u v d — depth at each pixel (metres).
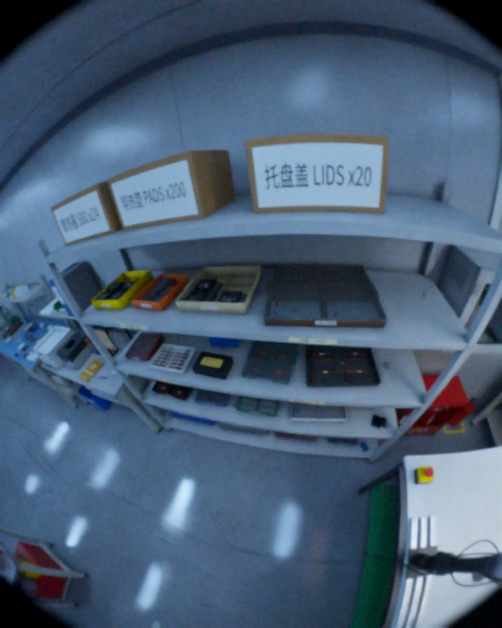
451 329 0.633
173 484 1.442
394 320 0.712
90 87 0.527
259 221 0.506
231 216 0.585
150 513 1.243
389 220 0.451
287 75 0.555
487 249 0.380
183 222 0.616
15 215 1.216
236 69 0.562
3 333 2.104
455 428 1.413
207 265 1.212
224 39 0.460
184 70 0.573
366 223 0.448
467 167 0.572
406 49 0.341
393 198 0.687
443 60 0.304
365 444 1.412
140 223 0.676
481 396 1.404
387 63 0.418
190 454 1.646
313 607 0.648
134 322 0.885
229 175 0.732
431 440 1.409
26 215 1.200
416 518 0.519
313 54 0.473
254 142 0.459
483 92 0.312
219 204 0.691
